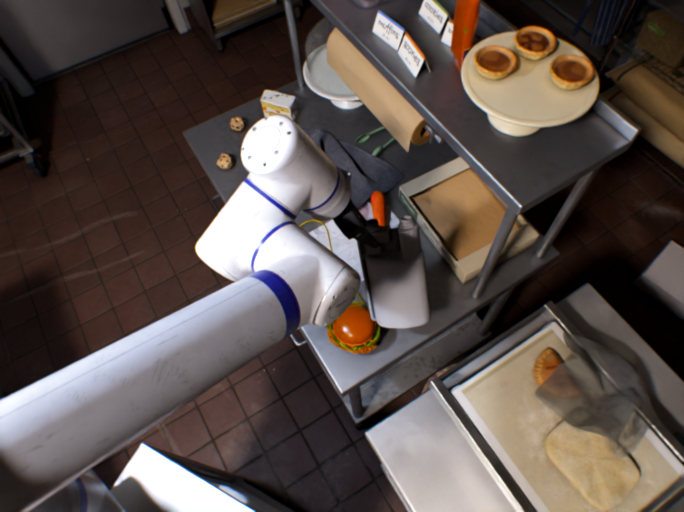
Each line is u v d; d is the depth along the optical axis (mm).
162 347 507
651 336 2122
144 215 2515
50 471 414
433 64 1024
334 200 810
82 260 2397
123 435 466
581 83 813
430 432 1107
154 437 1984
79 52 3016
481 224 1329
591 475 951
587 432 989
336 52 1232
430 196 1379
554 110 818
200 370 526
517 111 819
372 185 1439
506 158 897
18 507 401
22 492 399
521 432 1014
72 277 2353
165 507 1062
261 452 1943
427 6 1081
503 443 1005
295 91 1646
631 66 2364
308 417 2003
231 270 735
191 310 560
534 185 866
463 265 1248
